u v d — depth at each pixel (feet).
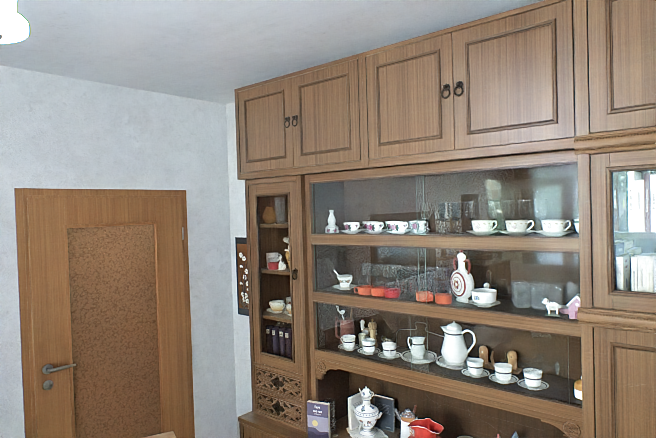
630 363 5.062
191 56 7.993
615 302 5.134
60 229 8.757
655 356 4.918
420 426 7.552
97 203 9.254
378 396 8.735
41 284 8.516
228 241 11.652
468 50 6.320
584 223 5.296
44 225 8.561
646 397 4.981
